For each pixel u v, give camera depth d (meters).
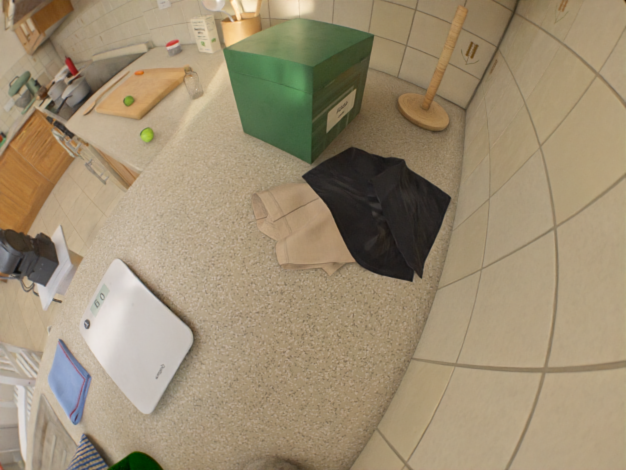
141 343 0.270
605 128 0.055
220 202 0.379
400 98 0.477
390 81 0.536
